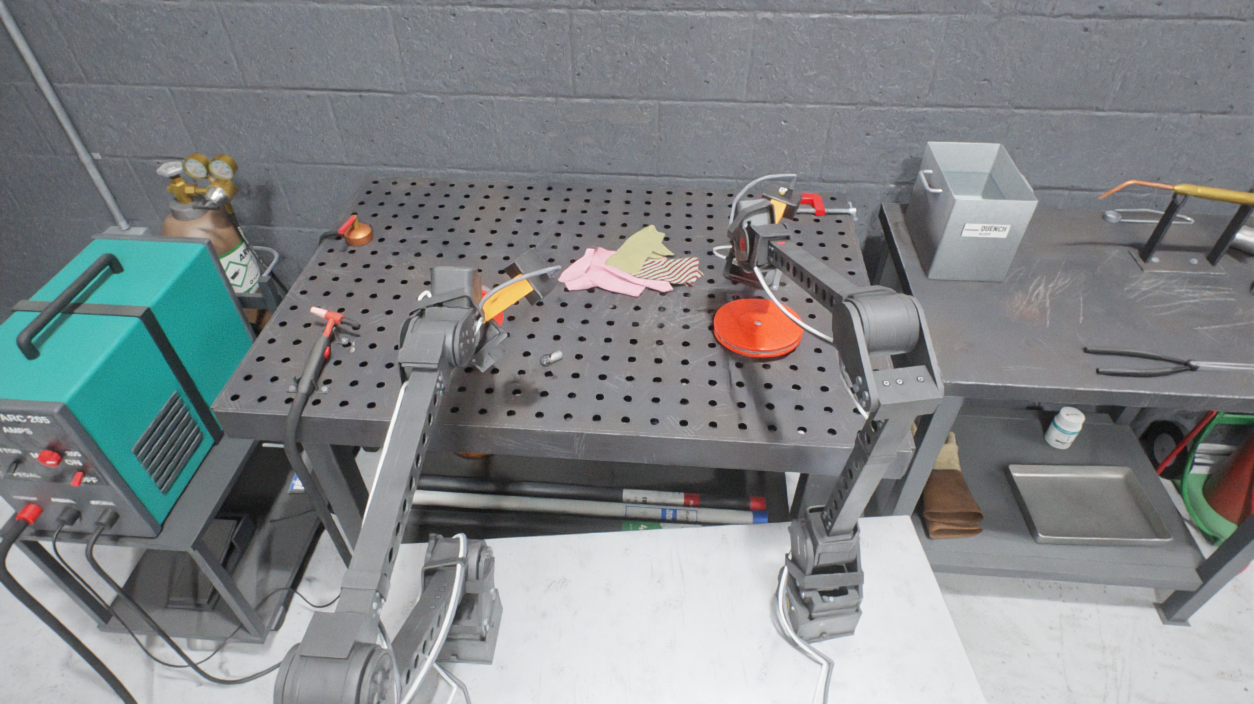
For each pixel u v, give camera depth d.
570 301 1.483
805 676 1.067
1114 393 1.317
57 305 1.368
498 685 1.062
